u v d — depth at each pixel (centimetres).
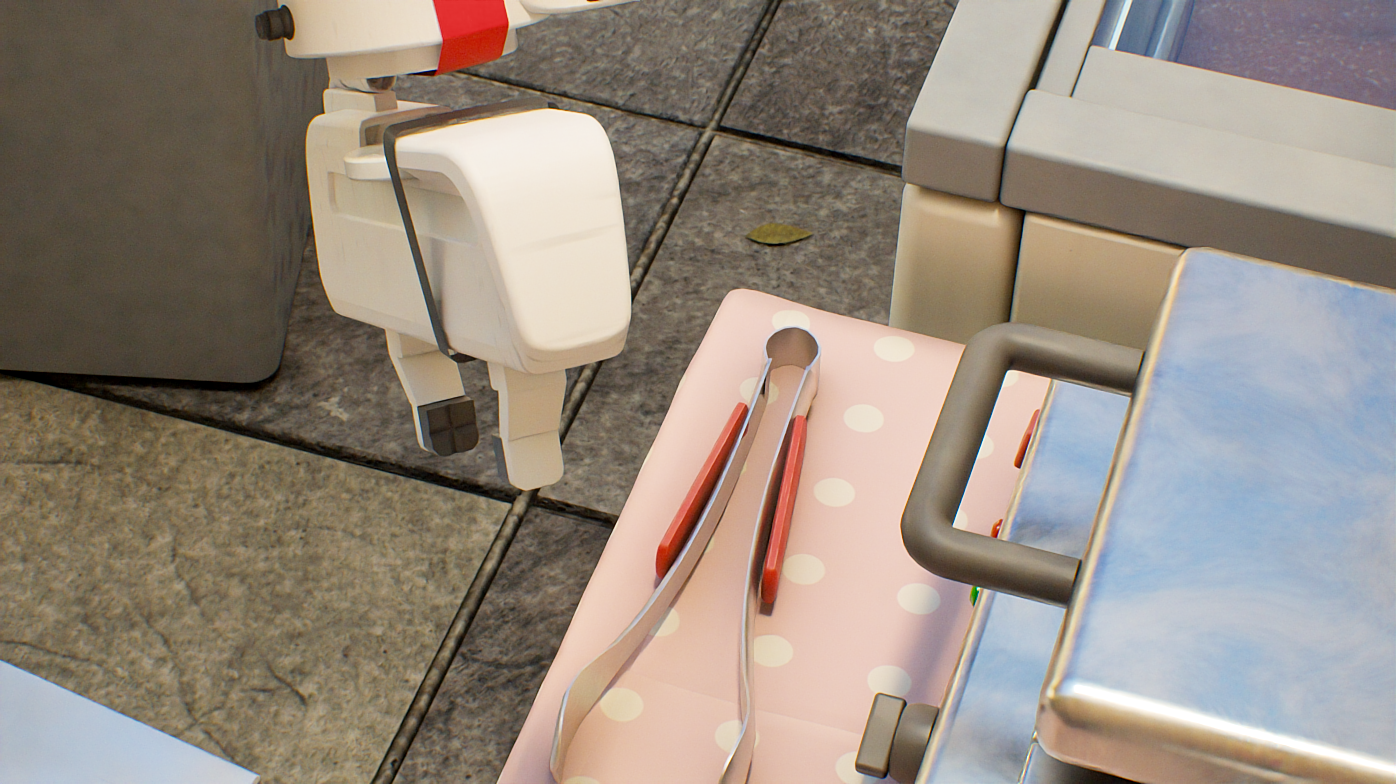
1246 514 102.6
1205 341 108.9
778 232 249.0
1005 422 124.7
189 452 228.5
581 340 91.8
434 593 218.8
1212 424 105.8
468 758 207.9
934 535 102.6
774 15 272.0
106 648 214.0
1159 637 98.4
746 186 253.4
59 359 231.0
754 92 262.7
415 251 96.7
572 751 111.1
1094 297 129.4
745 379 125.9
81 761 125.3
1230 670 97.5
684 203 251.6
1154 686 96.9
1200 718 96.1
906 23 270.7
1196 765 96.4
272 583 219.1
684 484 121.3
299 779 206.1
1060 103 127.5
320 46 95.7
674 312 241.8
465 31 94.9
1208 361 108.1
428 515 224.5
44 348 230.3
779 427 124.1
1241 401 106.7
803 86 263.5
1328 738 95.6
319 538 222.5
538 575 220.5
